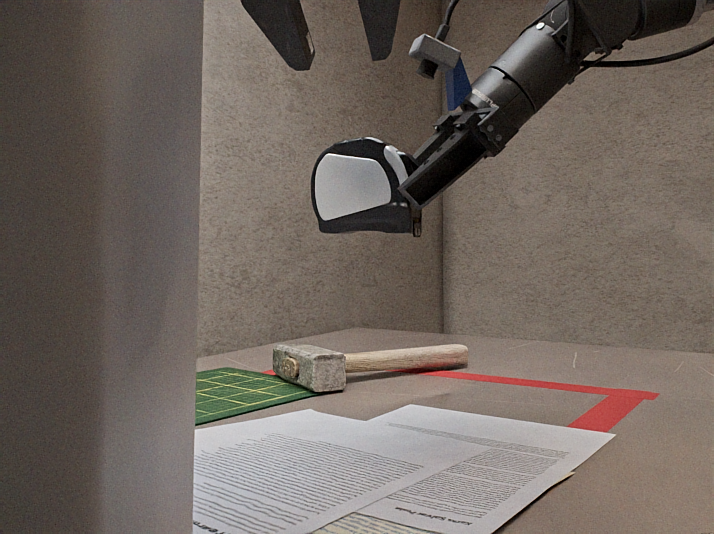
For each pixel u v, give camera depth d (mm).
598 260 1968
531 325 2088
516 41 607
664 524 440
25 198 101
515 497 482
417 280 2123
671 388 830
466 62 2181
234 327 1507
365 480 520
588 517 452
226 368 975
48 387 106
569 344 1175
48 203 104
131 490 151
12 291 101
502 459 568
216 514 460
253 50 1544
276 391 824
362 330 1381
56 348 107
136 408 156
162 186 194
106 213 119
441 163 596
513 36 2090
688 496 487
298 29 515
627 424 674
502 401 773
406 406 752
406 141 2063
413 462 561
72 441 111
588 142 1973
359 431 652
